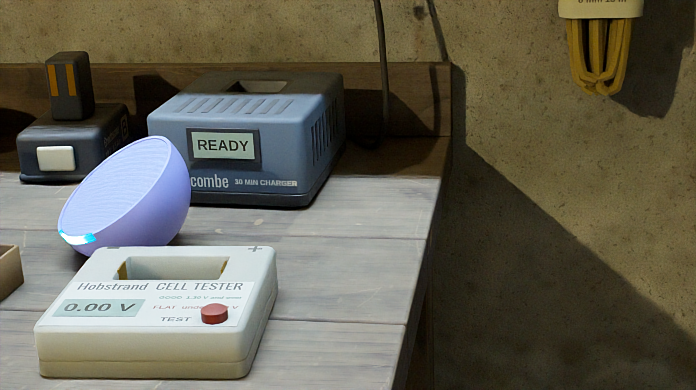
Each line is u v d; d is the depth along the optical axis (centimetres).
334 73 93.0
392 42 100.1
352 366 59.1
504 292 107.1
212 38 102.9
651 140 99.3
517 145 101.6
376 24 99.8
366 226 79.3
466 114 101.4
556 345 108.2
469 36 98.7
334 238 77.3
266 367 59.5
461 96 100.8
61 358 58.7
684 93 97.3
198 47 103.5
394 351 60.6
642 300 105.0
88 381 58.8
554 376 109.4
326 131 87.8
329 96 88.4
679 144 99.0
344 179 89.8
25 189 90.9
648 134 99.2
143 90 103.6
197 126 82.2
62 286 71.2
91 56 105.7
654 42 96.2
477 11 97.8
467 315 108.7
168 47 104.0
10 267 70.2
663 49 96.3
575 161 101.2
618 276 104.5
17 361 61.4
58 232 80.8
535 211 103.6
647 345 106.5
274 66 100.7
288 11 100.8
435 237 83.7
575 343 107.8
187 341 57.6
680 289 103.9
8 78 105.6
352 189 87.3
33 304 68.7
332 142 90.1
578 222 103.3
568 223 103.5
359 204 83.9
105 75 103.7
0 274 69.0
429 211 81.7
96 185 75.6
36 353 62.3
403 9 98.9
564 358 108.5
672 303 104.6
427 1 98.3
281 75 93.2
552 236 104.2
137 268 67.7
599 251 103.9
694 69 96.4
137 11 103.2
